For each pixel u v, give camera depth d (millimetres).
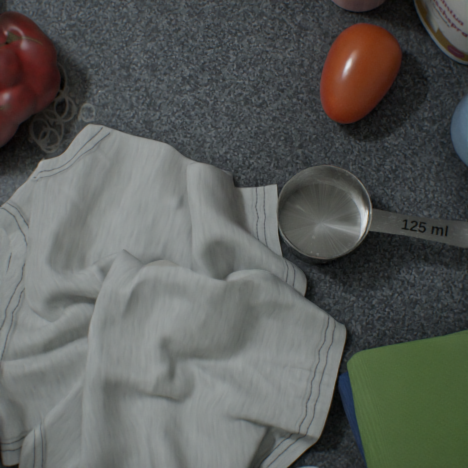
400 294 891
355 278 894
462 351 842
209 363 877
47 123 918
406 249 898
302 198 904
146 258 889
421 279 894
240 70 926
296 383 860
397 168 910
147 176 896
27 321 886
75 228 887
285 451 867
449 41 899
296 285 881
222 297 844
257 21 933
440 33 903
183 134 916
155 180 893
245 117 918
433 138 914
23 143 915
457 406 832
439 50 928
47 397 873
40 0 938
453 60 926
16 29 879
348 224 900
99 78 925
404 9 934
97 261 869
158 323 855
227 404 848
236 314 855
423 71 925
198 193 865
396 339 885
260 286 853
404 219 859
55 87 893
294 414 849
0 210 897
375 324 887
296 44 929
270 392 855
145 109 920
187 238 890
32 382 867
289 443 867
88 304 875
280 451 867
